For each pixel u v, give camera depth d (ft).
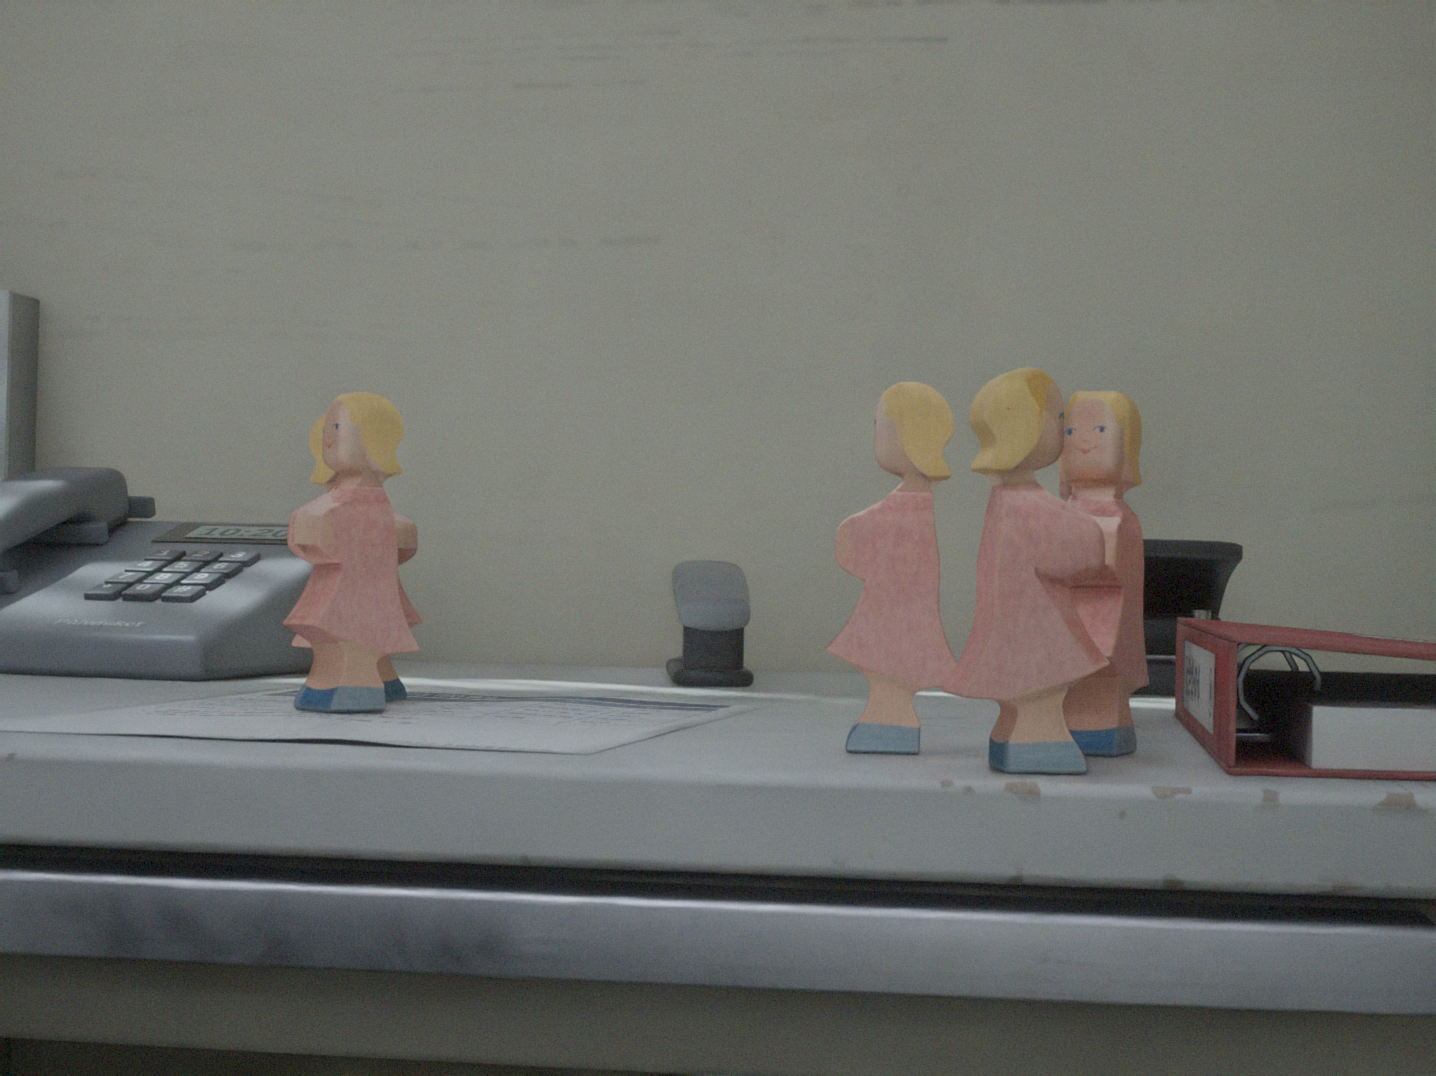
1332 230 4.452
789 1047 2.375
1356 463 4.441
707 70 4.599
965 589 4.526
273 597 3.883
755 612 4.573
